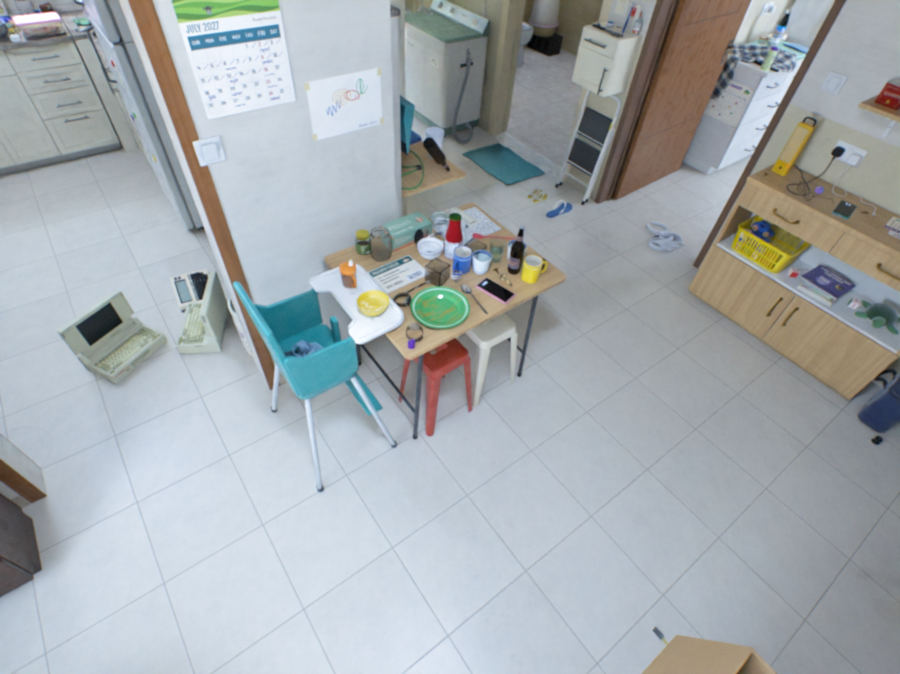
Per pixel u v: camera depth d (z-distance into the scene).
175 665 1.766
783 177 2.645
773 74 3.779
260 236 1.979
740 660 1.240
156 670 1.753
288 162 1.854
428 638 1.870
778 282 2.768
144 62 1.491
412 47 4.322
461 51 4.075
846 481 2.426
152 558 2.000
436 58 4.119
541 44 6.328
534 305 2.309
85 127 3.825
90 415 2.419
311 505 2.185
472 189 4.012
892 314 2.515
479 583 2.011
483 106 4.611
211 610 1.889
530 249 2.317
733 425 2.609
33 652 1.767
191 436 2.376
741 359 2.931
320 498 2.209
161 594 1.915
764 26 4.225
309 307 2.051
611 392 2.708
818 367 2.765
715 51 3.576
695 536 2.196
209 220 1.804
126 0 1.311
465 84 4.254
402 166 2.507
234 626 1.858
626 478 2.366
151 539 2.049
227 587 1.945
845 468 2.475
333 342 2.088
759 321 2.935
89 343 2.534
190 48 1.444
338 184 2.047
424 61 4.270
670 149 4.074
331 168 1.980
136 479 2.217
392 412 2.536
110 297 2.549
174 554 2.015
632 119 3.521
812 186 2.599
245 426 2.430
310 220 2.075
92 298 2.945
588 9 5.900
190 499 2.171
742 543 2.188
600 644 1.891
